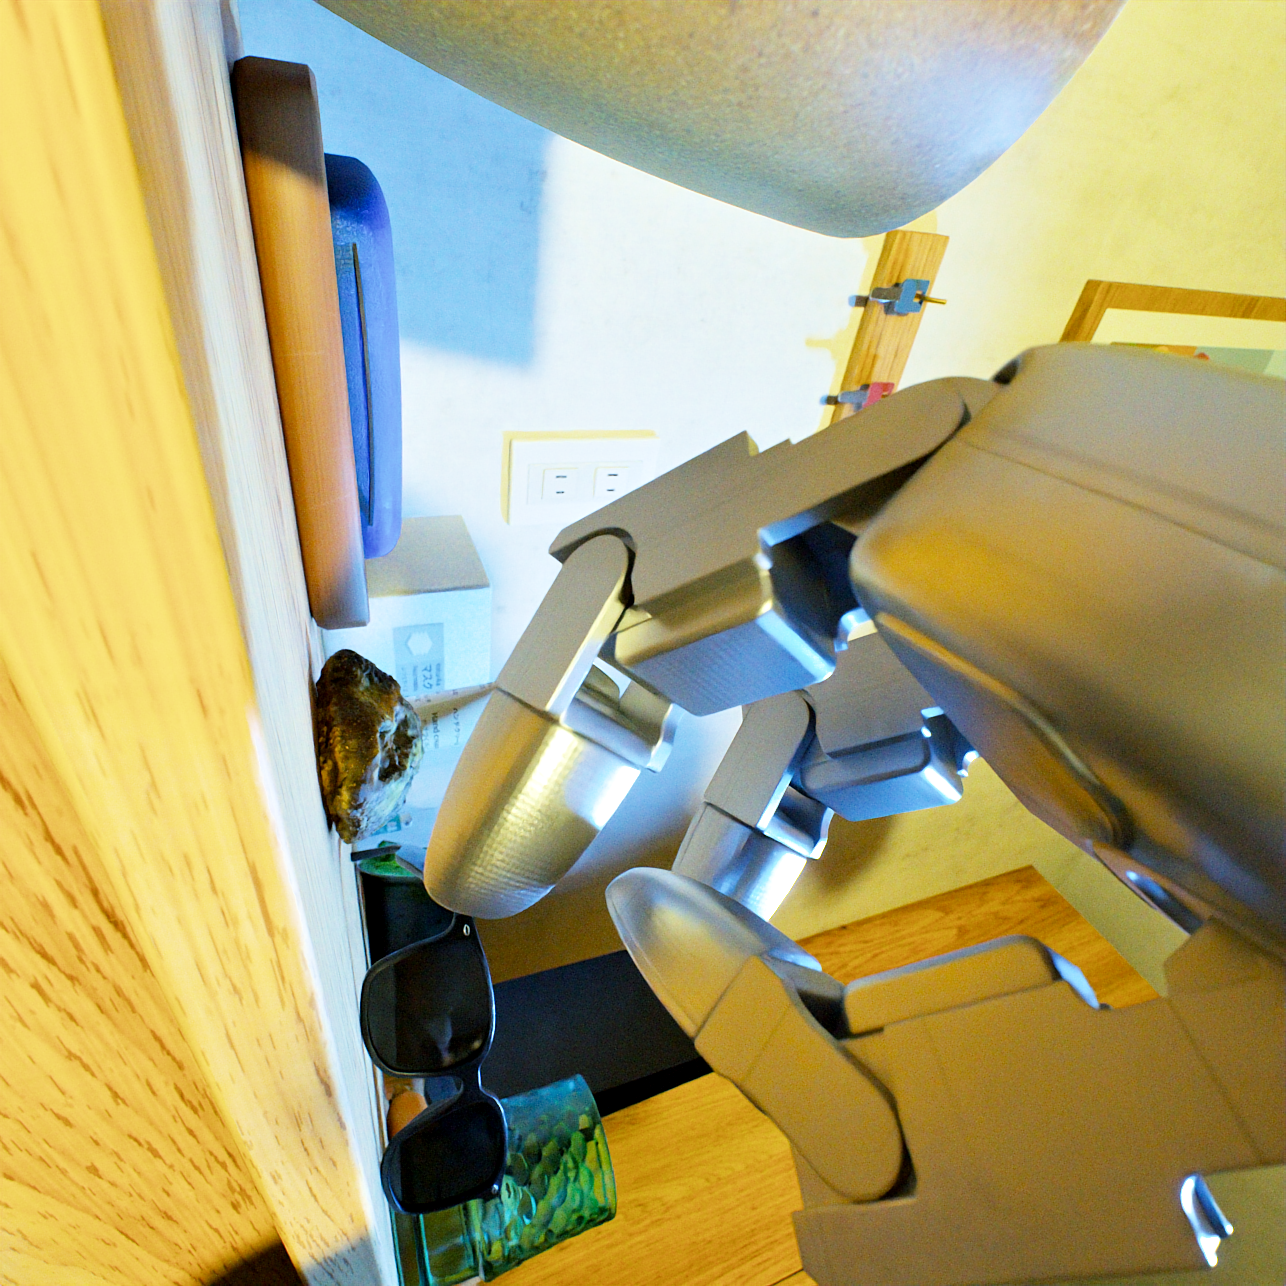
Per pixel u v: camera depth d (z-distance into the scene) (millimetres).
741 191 171
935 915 1291
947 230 537
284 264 229
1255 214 639
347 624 304
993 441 66
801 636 88
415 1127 291
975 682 64
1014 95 140
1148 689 52
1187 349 685
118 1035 149
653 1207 882
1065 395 64
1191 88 542
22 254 62
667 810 849
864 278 535
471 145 399
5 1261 184
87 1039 146
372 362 267
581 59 133
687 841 139
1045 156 531
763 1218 887
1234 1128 58
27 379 67
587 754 97
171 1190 194
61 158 60
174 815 103
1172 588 53
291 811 126
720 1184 911
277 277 230
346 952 249
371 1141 257
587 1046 705
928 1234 67
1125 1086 63
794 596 89
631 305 483
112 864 104
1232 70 545
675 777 816
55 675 85
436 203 409
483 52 135
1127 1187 60
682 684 97
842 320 549
